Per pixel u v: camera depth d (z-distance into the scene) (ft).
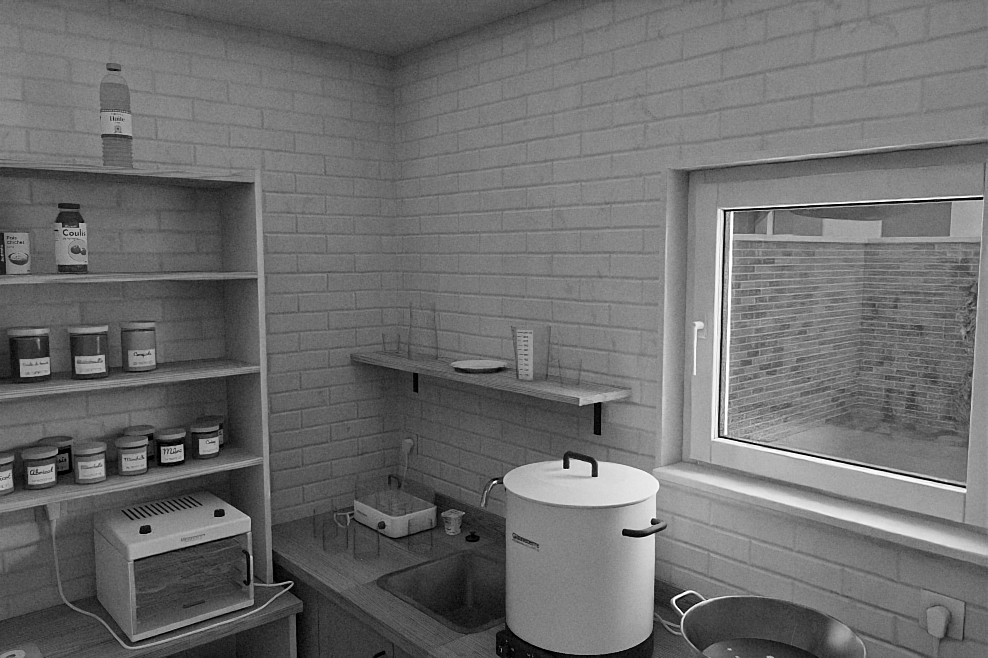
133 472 6.963
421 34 8.374
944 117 4.821
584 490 5.508
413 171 9.152
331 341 9.025
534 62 7.512
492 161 8.071
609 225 6.927
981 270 4.924
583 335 7.251
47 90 6.943
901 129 5.016
